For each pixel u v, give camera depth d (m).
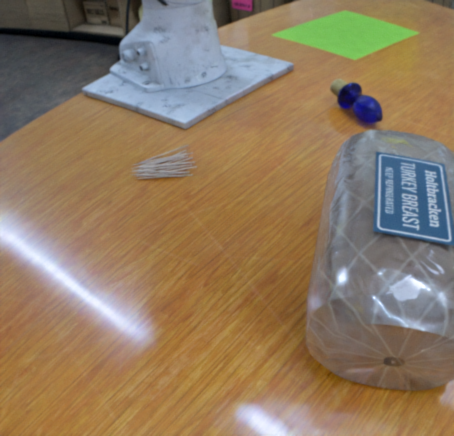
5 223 0.520
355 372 0.371
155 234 0.493
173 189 0.534
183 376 0.399
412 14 0.941
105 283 0.458
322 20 0.877
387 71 0.718
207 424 0.374
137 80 0.668
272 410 0.380
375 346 0.332
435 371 0.345
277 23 0.863
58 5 2.569
